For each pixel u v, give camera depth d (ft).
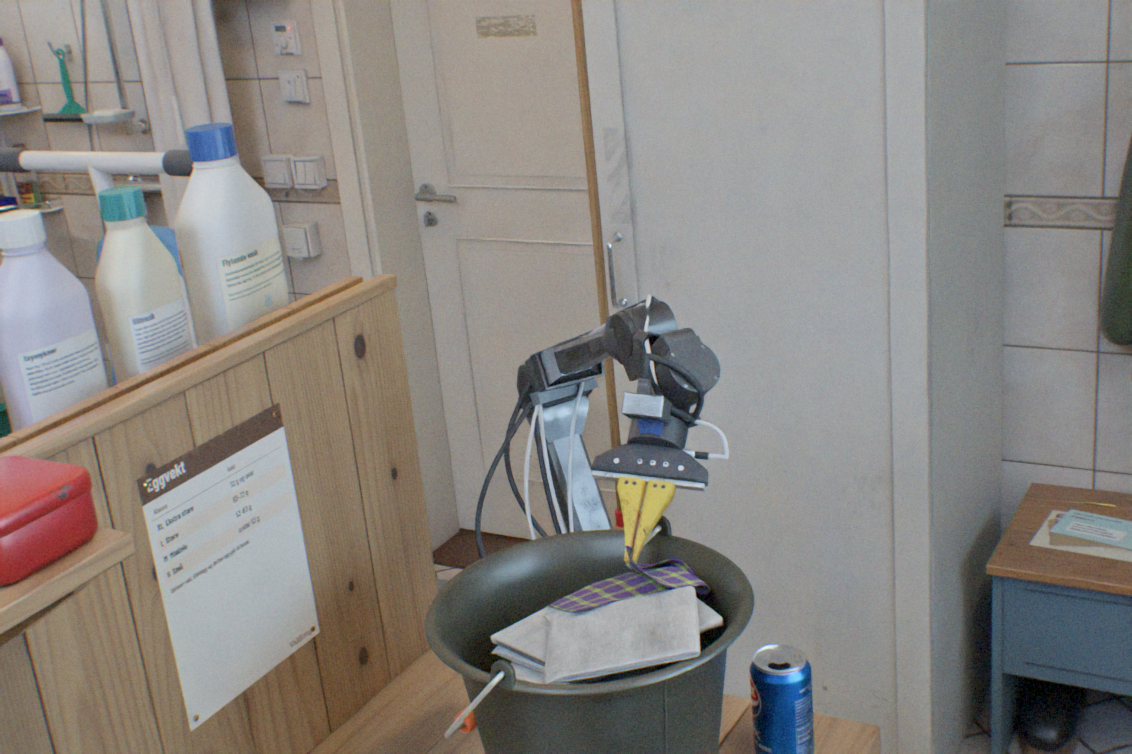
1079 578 8.653
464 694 5.632
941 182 8.018
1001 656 9.165
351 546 5.464
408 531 5.786
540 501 13.003
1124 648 8.749
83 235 13.820
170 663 4.674
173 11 11.242
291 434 5.100
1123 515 9.365
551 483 5.847
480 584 4.924
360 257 12.183
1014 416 9.880
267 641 5.080
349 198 12.020
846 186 8.017
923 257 7.918
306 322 5.096
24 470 3.812
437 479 13.186
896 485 8.482
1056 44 8.912
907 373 8.202
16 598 3.546
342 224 12.202
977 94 8.534
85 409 4.463
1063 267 9.366
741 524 9.137
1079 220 9.216
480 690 4.446
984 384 9.353
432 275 12.712
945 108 7.954
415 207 12.509
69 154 5.896
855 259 8.141
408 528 5.784
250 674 5.017
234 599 4.910
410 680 5.769
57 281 4.619
